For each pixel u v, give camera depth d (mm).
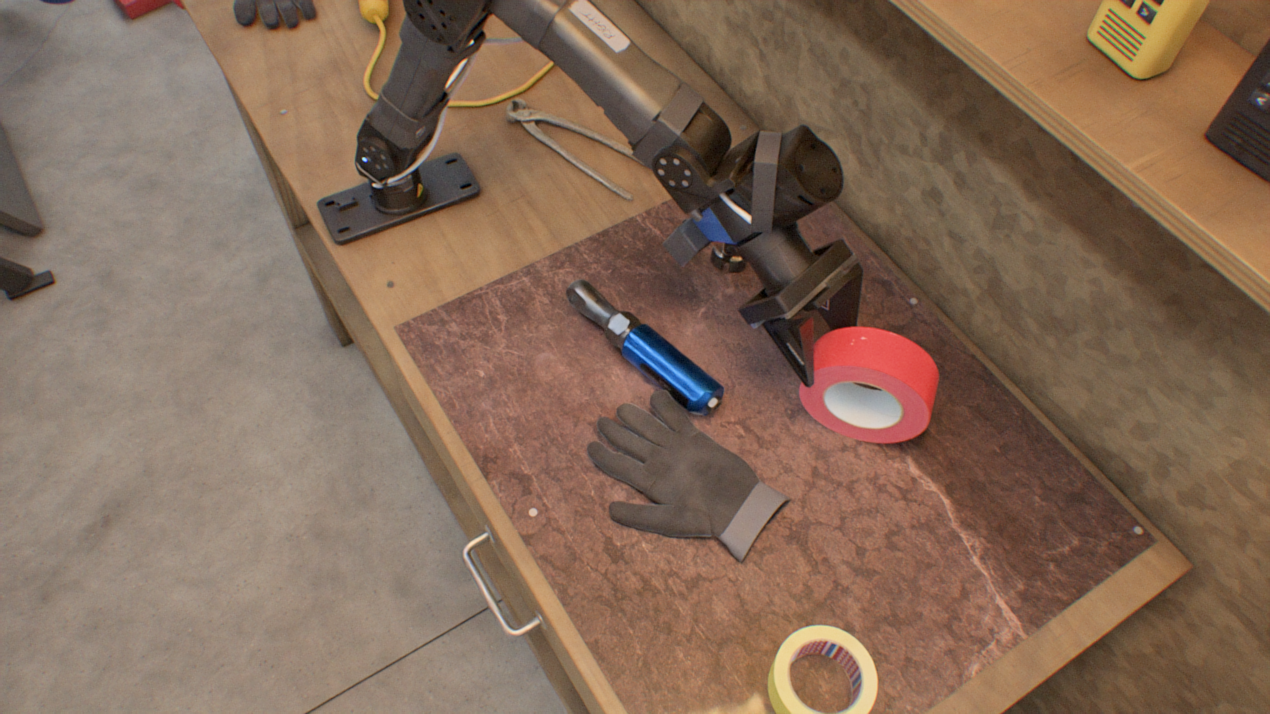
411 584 1841
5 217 2209
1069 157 857
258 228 2323
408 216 1154
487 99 1284
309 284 2233
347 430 2023
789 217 842
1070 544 950
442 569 1859
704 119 848
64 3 2641
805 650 870
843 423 994
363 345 1662
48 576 1832
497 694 1732
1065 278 926
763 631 894
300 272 2252
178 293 2209
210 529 1893
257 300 2204
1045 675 879
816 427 1016
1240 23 675
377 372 1632
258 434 2012
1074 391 986
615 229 1162
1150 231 818
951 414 1029
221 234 2309
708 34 1285
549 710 1719
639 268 1129
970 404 1037
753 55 1215
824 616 903
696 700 858
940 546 945
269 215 2346
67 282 2219
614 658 877
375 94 1274
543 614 931
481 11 848
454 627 1802
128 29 2716
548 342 1068
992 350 1069
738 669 874
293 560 1862
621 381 1042
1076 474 993
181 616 1796
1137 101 646
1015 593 920
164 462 1971
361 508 1925
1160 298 840
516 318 1085
